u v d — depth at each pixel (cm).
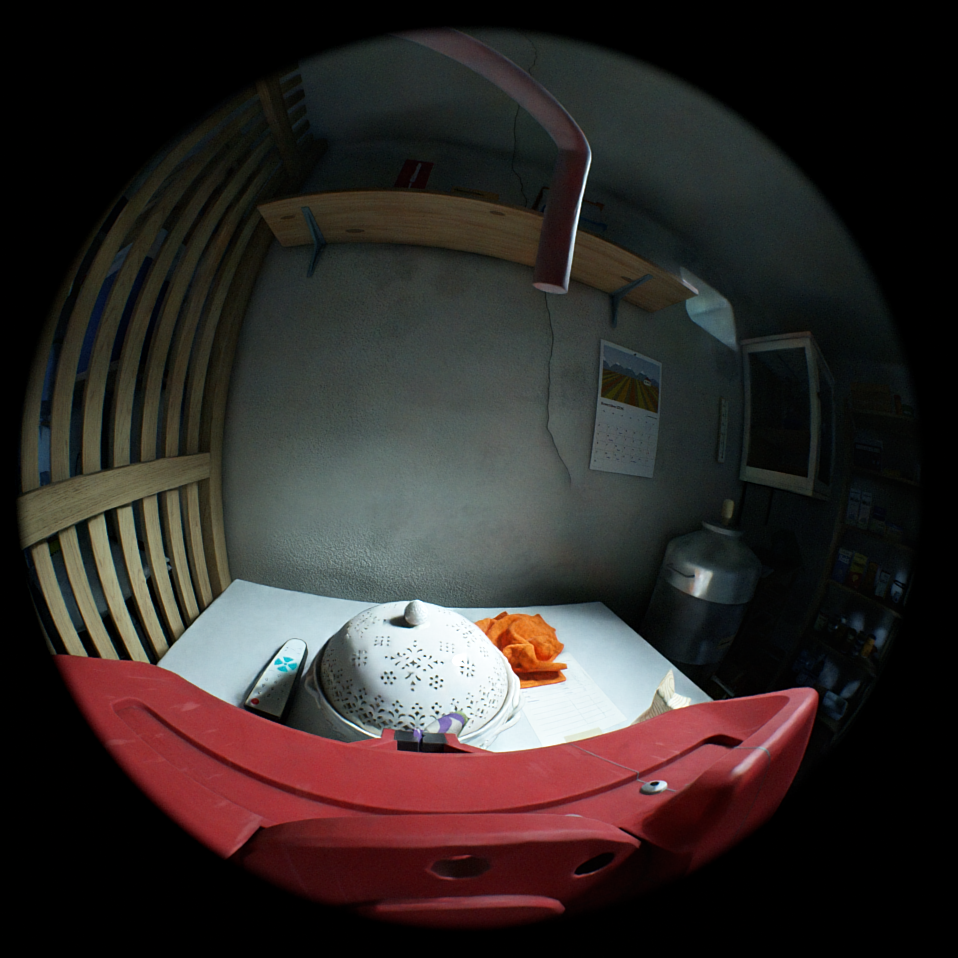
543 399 73.6
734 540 61.3
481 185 61.0
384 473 70.1
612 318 73.5
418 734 9.2
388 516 71.2
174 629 36.2
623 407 77.5
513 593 80.1
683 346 80.5
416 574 74.9
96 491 17.2
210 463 54.6
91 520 16.4
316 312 60.6
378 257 60.6
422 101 31.0
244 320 56.5
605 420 77.0
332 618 53.5
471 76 19.6
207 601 53.1
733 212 42.7
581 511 80.0
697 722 5.1
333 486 67.6
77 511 12.2
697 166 31.7
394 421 68.7
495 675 25.9
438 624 28.3
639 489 83.1
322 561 70.0
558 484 77.5
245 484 63.4
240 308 52.4
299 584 69.4
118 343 23.0
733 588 53.5
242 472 62.4
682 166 35.9
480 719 21.9
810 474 56.0
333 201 39.4
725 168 24.1
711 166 27.6
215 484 57.6
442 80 21.3
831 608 68.5
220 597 46.5
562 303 70.8
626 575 87.6
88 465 15.8
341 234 53.4
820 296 43.1
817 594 72.2
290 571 68.2
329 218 45.6
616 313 72.3
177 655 25.3
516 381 72.2
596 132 37.0
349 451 67.5
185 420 45.7
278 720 23.4
